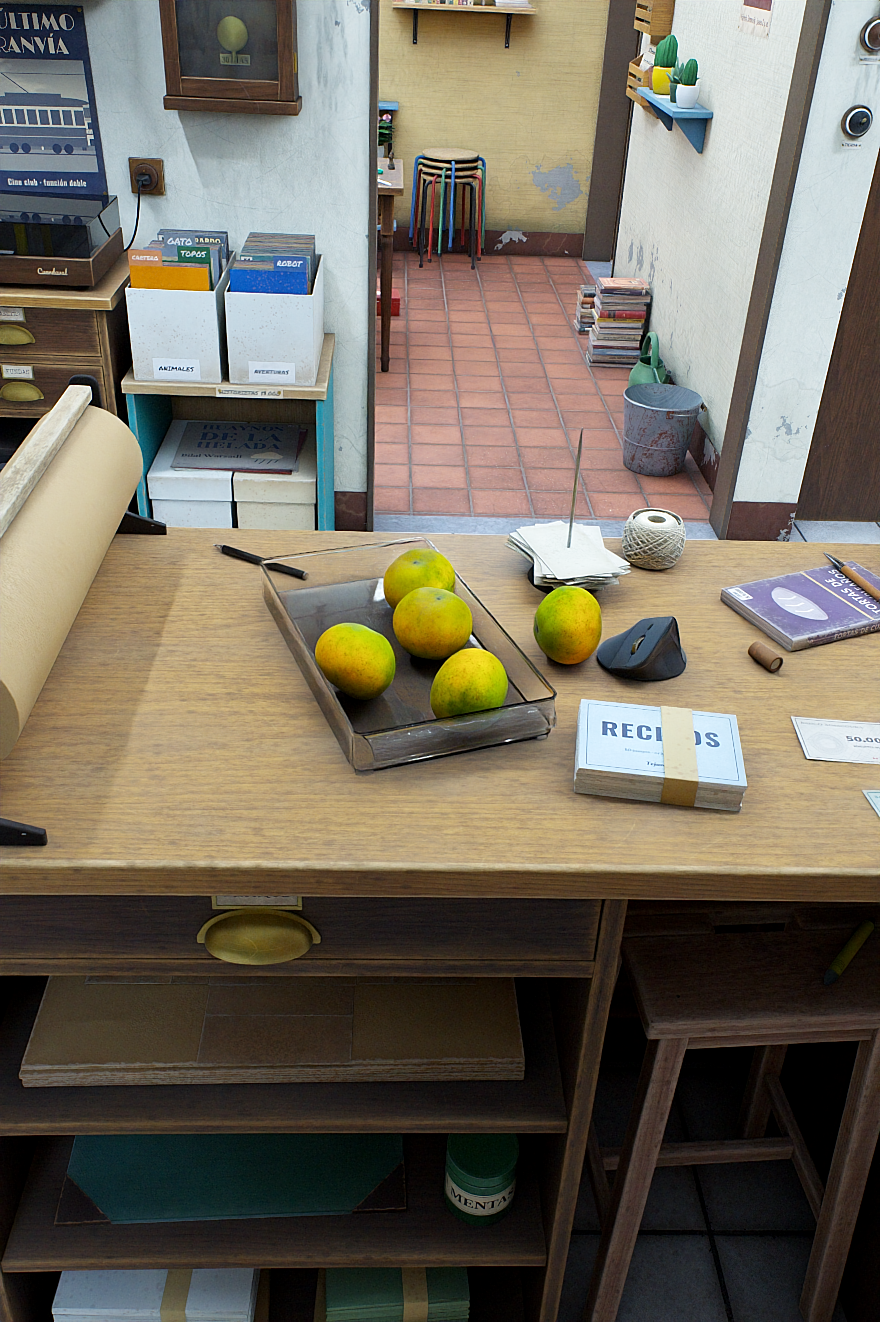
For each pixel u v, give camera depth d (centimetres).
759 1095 173.3
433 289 611.0
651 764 101.3
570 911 100.6
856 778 105.7
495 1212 131.6
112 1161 136.7
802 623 126.6
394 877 93.7
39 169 303.0
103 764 102.8
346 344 330.2
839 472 373.4
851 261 322.4
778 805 101.9
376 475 399.4
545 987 132.1
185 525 310.1
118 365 290.7
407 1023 123.1
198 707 110.9
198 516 308.8
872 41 290.6
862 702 116.5
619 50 621.1
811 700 116.4
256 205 309.5
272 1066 118.4
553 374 500.3
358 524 359.9
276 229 312.9
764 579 135.1
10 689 89.2
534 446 428.4
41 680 96.3
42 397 286.8
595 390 484.7
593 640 116.2
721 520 363.9
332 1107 117.6
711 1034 124.4
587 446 430.6
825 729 112.0
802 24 302.4
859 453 370.1
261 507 308.0
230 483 303.5
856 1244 156.8
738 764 101.9
